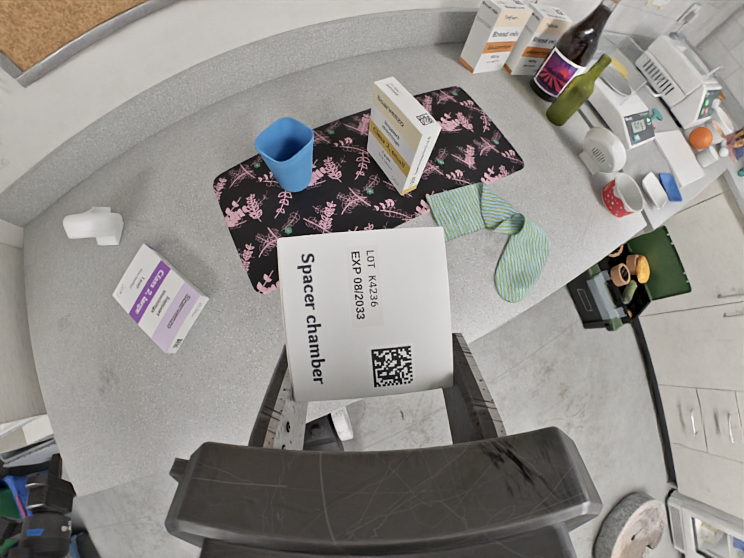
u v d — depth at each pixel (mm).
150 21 239
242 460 57
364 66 468
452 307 395
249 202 399
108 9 188
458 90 471
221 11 283
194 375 352
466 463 56
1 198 278
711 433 888
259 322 373
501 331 1339
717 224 707
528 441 58
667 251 921
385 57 478
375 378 98
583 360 1347
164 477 1075
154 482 1062
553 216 438
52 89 227
